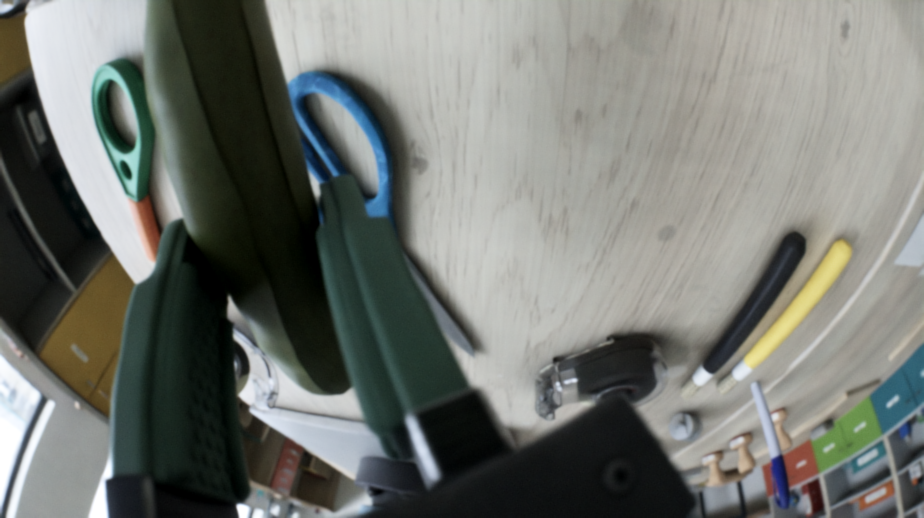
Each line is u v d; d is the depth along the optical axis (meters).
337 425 0.348
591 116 0.106
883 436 0.592
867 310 0.144
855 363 0.207
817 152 0.088
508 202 0.134
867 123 0.066
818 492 1.052
